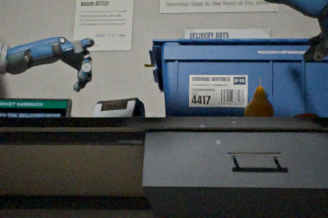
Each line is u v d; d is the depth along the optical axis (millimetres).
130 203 2526
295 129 1904
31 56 2126
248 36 2759
